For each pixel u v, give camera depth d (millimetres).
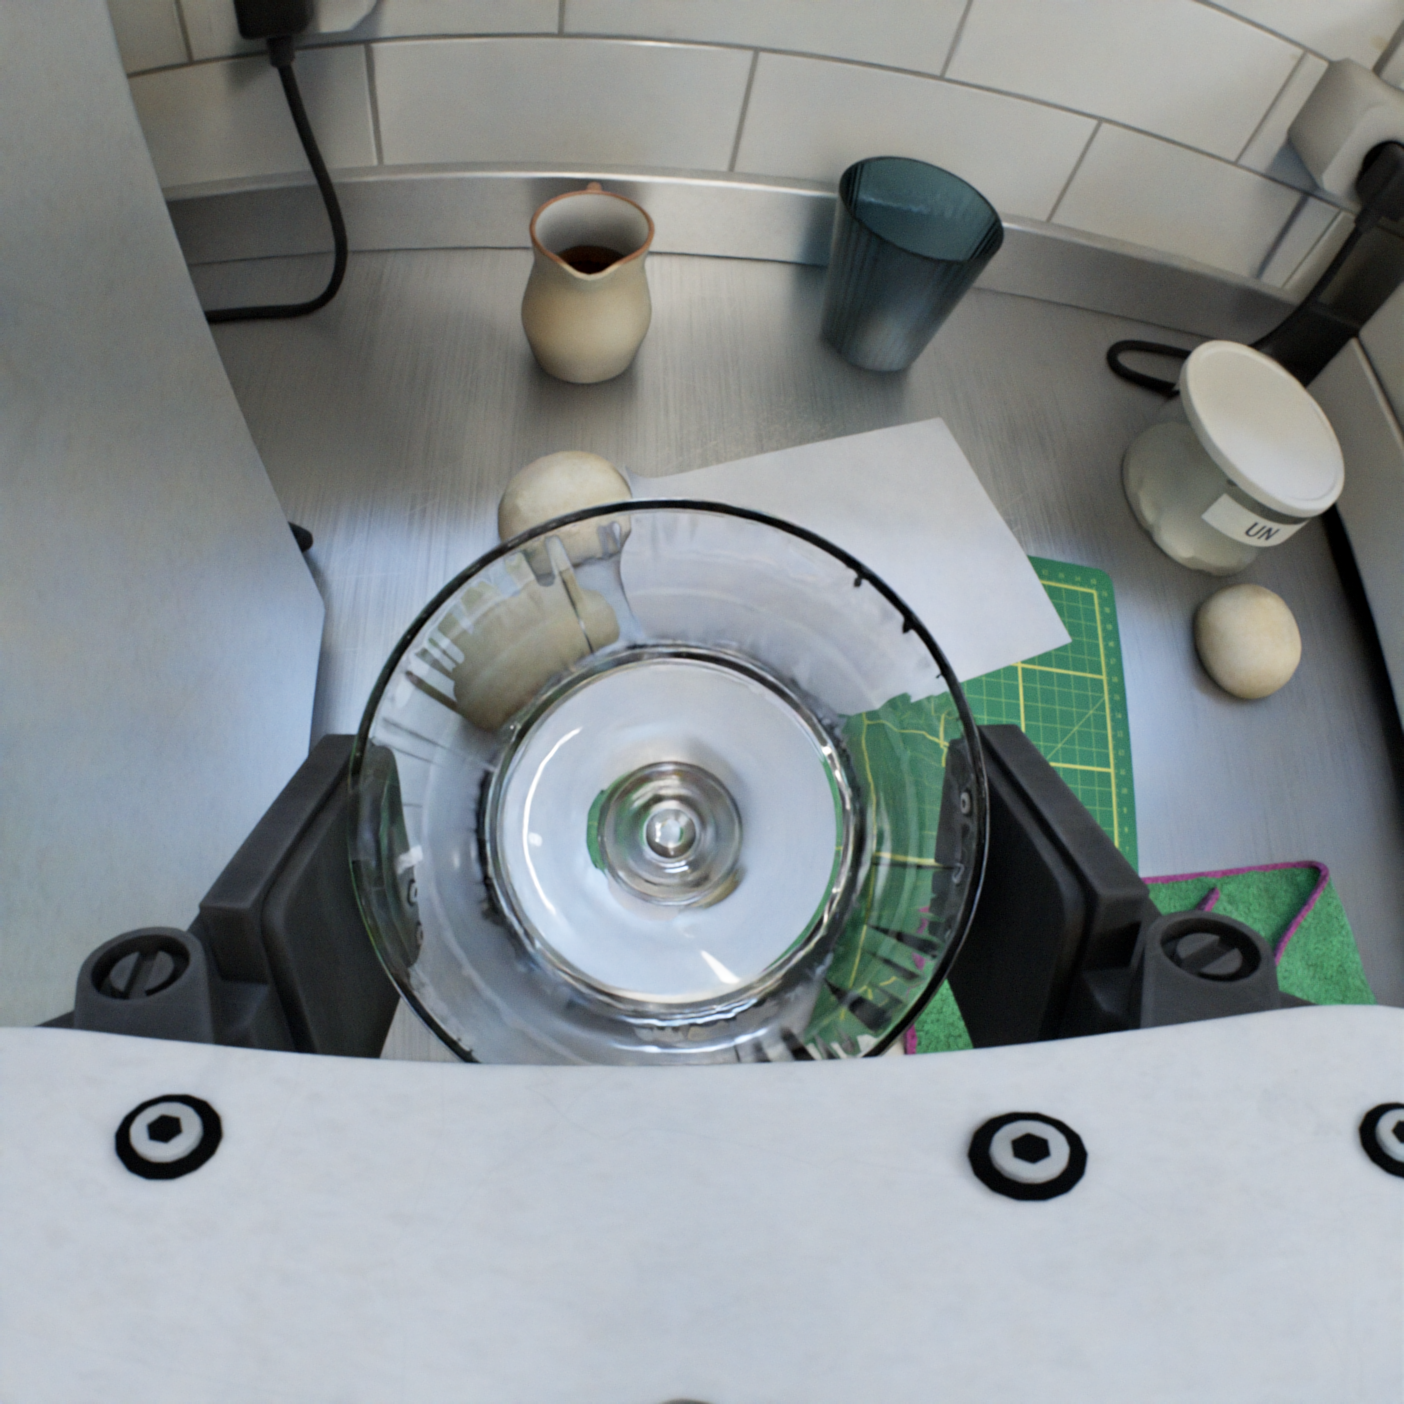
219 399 247
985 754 103
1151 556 499
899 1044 384
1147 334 573
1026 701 448
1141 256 519
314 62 386
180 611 231
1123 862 78
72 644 170
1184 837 437
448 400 474
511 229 506
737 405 495
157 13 329
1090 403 536
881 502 482
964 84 422
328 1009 83
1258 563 512
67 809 167
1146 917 83
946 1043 380
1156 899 415
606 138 461
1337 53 346
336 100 412
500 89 422
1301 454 433
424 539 443
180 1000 63
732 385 500
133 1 317
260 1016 72
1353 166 379
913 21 384
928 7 375
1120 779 440
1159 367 562
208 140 419
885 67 416
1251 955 69
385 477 453
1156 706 463
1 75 102
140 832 205
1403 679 457
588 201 428
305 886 80
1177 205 487
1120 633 476
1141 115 424
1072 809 88
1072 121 438
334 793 94
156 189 178
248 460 279
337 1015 86
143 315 186
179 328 209
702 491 470
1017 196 497
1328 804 457
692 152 473
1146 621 481
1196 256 526
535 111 439
